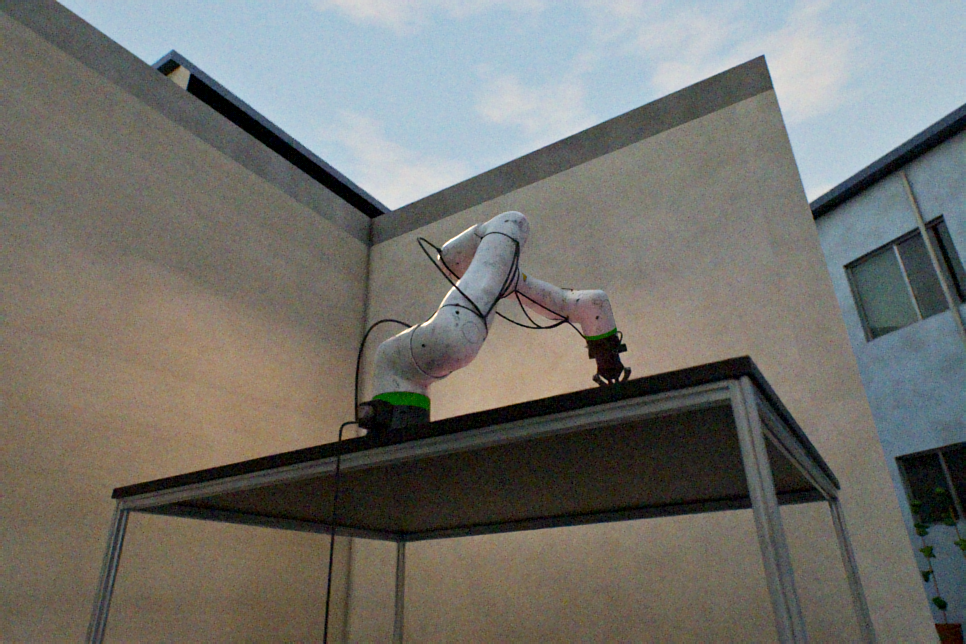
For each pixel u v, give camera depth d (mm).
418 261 3803
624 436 1307
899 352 8042
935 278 9338
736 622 2252
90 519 2277
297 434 3193
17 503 2099
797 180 2705
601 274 3071
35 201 2389
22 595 2048
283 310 3322
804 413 2371
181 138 3039
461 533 2593
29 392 2211
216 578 2630
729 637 2247
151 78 2978
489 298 1417
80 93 2654
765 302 2596
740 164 2877
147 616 2360
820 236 9384
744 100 2984
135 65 2920
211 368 2862
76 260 2465
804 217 2633
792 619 838
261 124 7868
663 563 2453
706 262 2798
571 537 2688
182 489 1657
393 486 1745
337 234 3853
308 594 3005
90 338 2436
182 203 2951
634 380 1067
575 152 3436
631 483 1787
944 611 6939
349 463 1368
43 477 2183
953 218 7708
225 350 2950
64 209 2475
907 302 8253
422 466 1522
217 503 1925
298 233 3564
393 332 3704
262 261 3283
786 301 2552
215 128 3237
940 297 9230
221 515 2051
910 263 9711
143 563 2396
